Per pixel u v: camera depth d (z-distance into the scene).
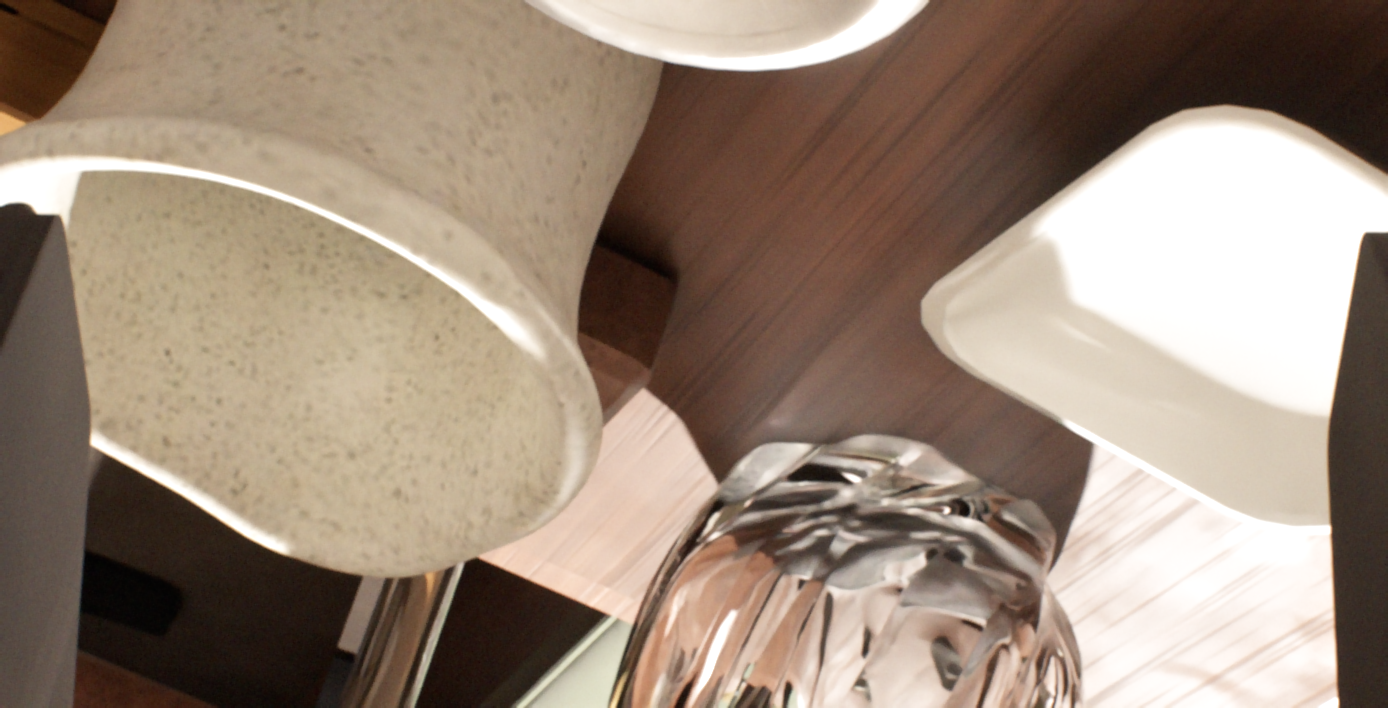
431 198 0.293
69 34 0.403
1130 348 0.389
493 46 0.312
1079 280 0.381
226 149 0.284
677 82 0.382
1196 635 0.475
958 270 0.369
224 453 0.351
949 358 0.422
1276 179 0.354
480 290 0.292
